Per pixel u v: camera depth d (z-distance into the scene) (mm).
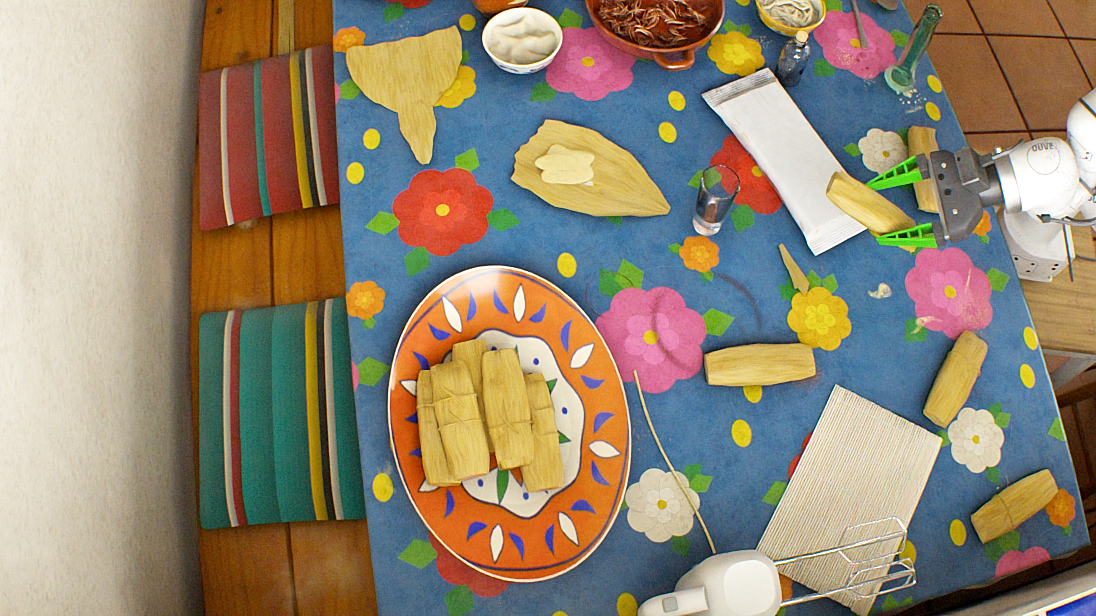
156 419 1277
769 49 1248
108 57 1208
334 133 1530
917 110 1210
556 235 1134
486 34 1206
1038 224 1223
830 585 953
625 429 1012
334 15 1280
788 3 1244
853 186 1026
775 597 794
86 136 1114
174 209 1491
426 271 1117
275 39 1655
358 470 1310
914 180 1024
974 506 993
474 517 988
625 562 982
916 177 1015
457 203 1153
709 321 1088
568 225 1139
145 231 1331
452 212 1148
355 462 1312
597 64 1235
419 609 964
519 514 995
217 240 1489
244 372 1350
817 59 1242
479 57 1242
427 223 1142
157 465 1249
